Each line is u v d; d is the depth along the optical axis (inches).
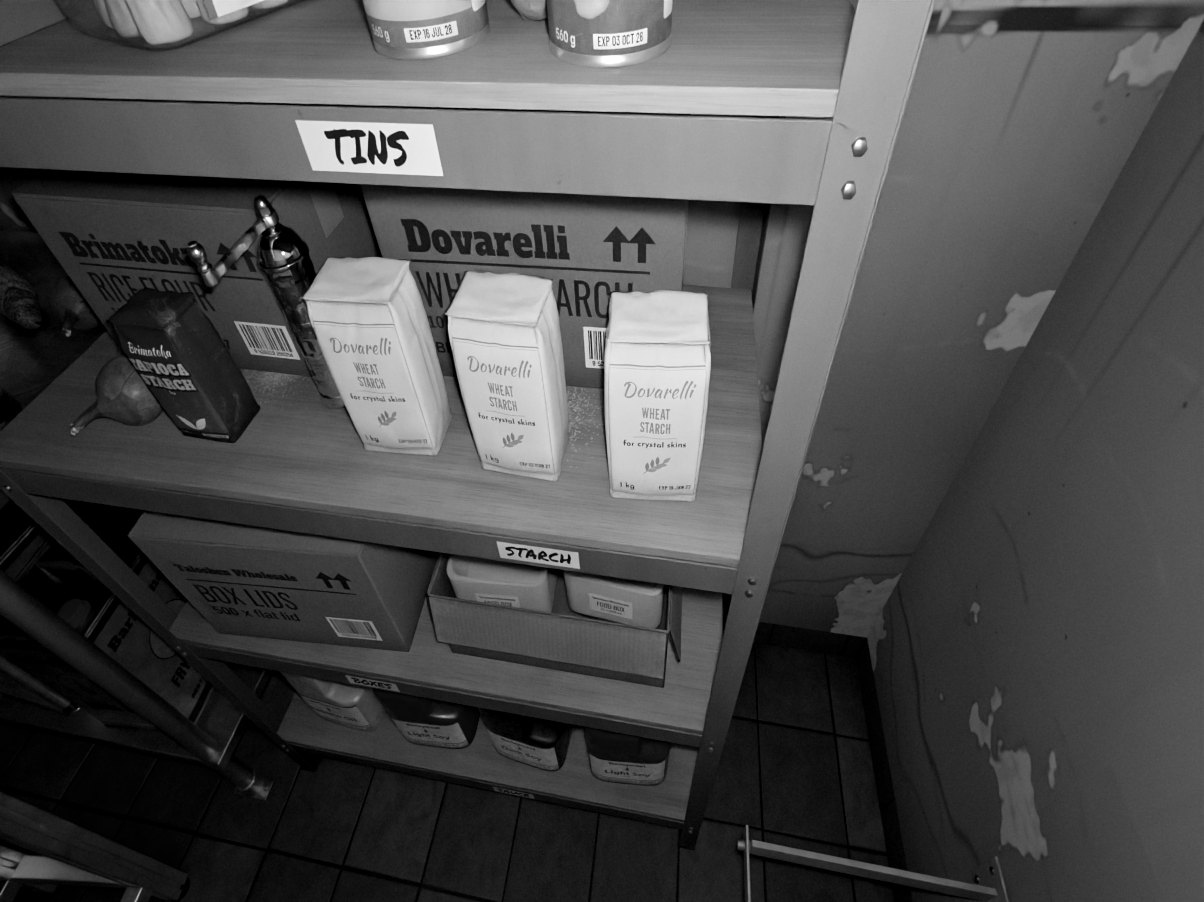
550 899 46.37
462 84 12.35
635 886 46.70
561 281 24.06
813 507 44.39
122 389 25.42
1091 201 27.41
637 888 46.62
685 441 20.88
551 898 46.41
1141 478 24.16
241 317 27.18
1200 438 21.58
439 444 25.35
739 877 46.81
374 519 23.95
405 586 34.97
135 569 42.05
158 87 13.55
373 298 20.43
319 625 34.79
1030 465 31.65
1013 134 26.18
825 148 11.87
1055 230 28.51
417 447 24.95
